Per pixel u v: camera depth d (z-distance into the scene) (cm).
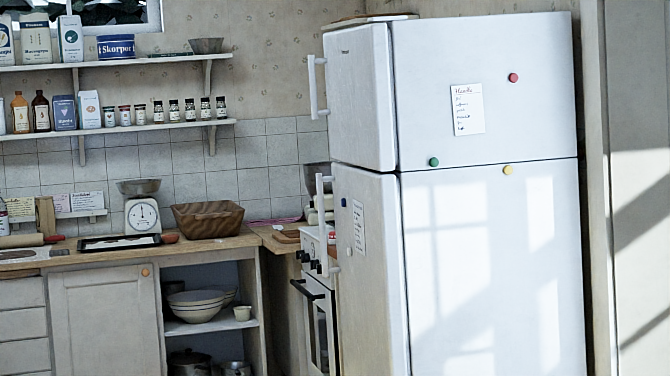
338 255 374.6
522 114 326.3
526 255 330.2
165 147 538.5
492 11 396.7
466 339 328.0
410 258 322.0
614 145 320.2
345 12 554.3
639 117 321.3
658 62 321.3
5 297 470.3
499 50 323.1
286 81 550.3
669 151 325.3
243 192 549.0
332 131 367.8
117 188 534.8
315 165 534.3
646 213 324.3
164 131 537.7
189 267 545.1
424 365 325.7
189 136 540.7
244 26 543.3
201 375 512.6
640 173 322.8
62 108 513.3
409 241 321.5
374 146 319.8
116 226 536.2
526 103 326.3
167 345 545.8
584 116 334.2
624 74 319.1
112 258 475.4
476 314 328.1
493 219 326.9
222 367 521.1
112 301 481.5
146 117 536.0
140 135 535.3
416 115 318.9
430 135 320.4
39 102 510.3
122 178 535.0
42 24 506.7
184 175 541.7
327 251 404.1
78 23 510.9
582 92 334.1
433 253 323.5
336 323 419.5
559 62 327.7
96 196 531.6
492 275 328.3
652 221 325.0
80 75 527.3
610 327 325.5
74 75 513.4
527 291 331.3
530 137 327.5
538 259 331.2
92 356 481.4
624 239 323.4
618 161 320.9
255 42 545.2
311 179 516.3
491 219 326.8
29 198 525.3
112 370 483.9
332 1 552.3
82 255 473.0
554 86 327.9
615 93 319.0
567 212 332.2
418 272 322.9
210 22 539.4
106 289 480.5
